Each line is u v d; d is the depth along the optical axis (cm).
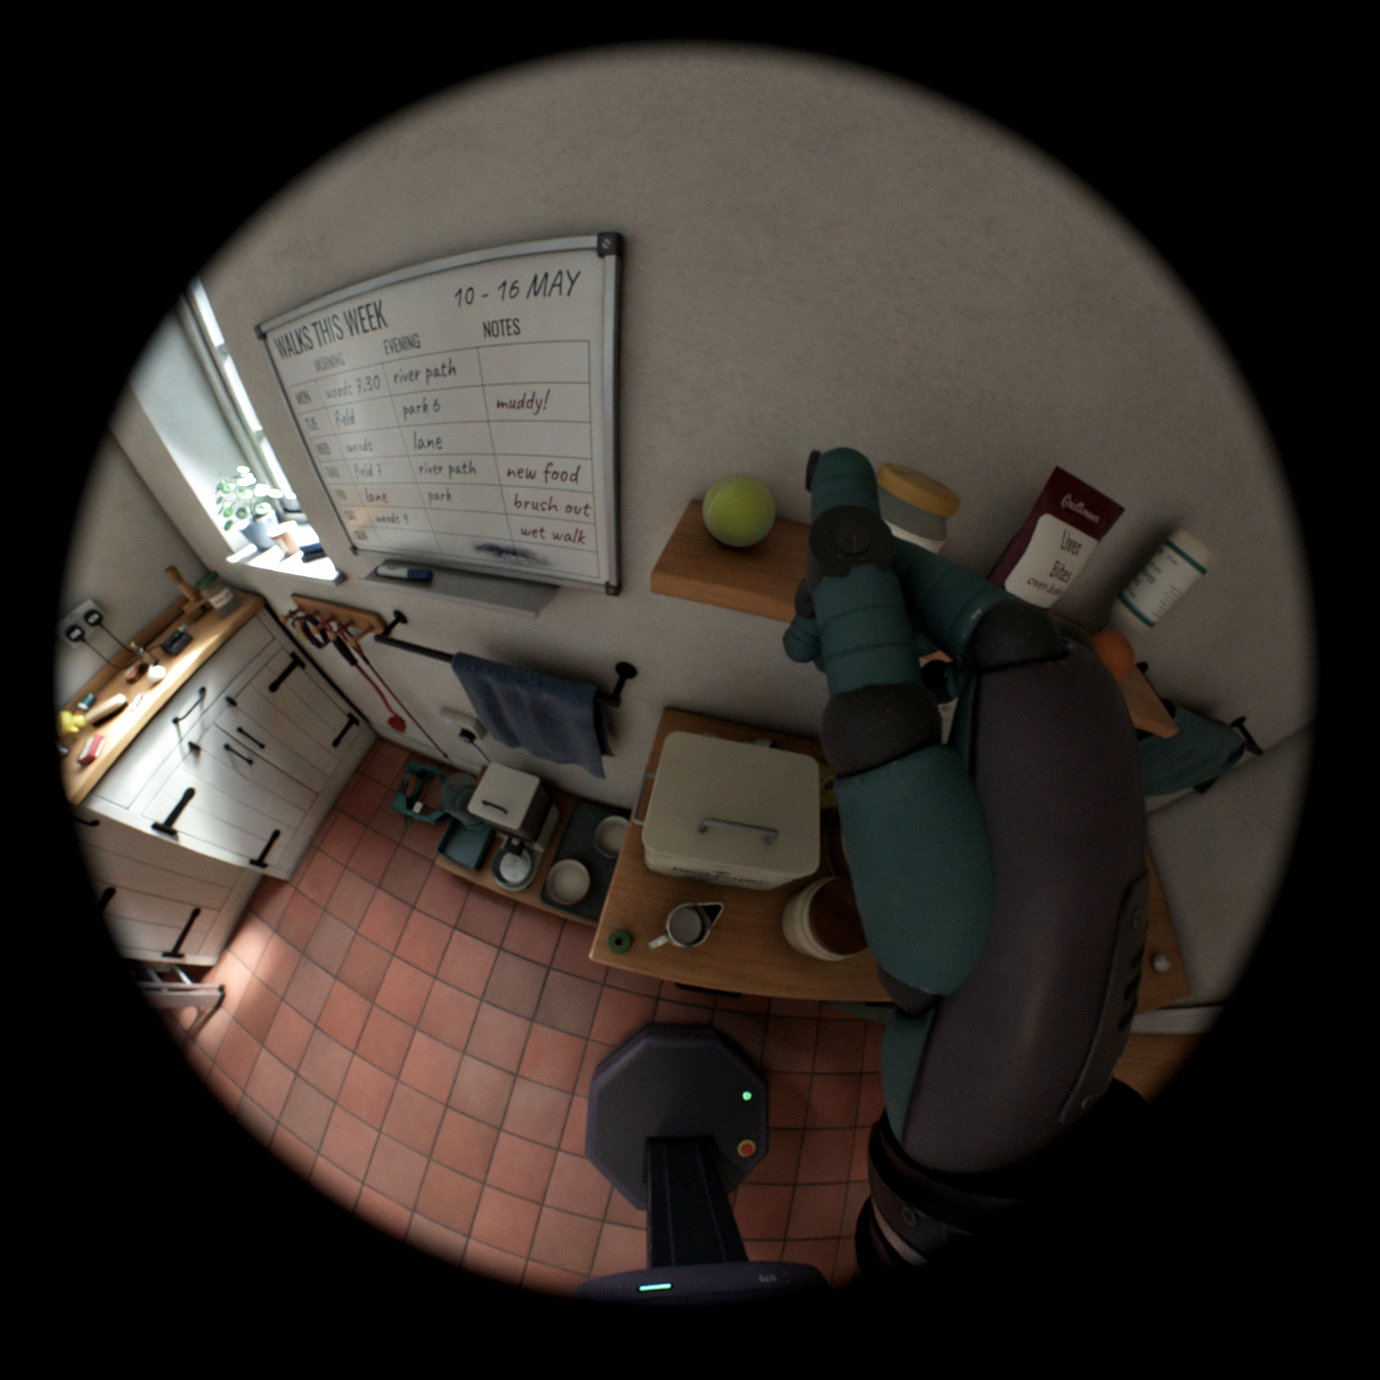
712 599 28.9
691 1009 95.5
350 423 33.7
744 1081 66.0
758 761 46.0
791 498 36.6
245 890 80.4
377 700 113.0
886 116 9.1
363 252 18.3
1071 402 19.9
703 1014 94.6
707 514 29.1
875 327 21.9
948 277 16.9
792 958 43.5
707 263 20.6
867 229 16.0
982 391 22.8
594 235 18.6
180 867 56.4
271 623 82.2
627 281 22.5
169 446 36.4
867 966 42.6
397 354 27.0
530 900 102.9
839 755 5.6
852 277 19.3
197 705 59.5
